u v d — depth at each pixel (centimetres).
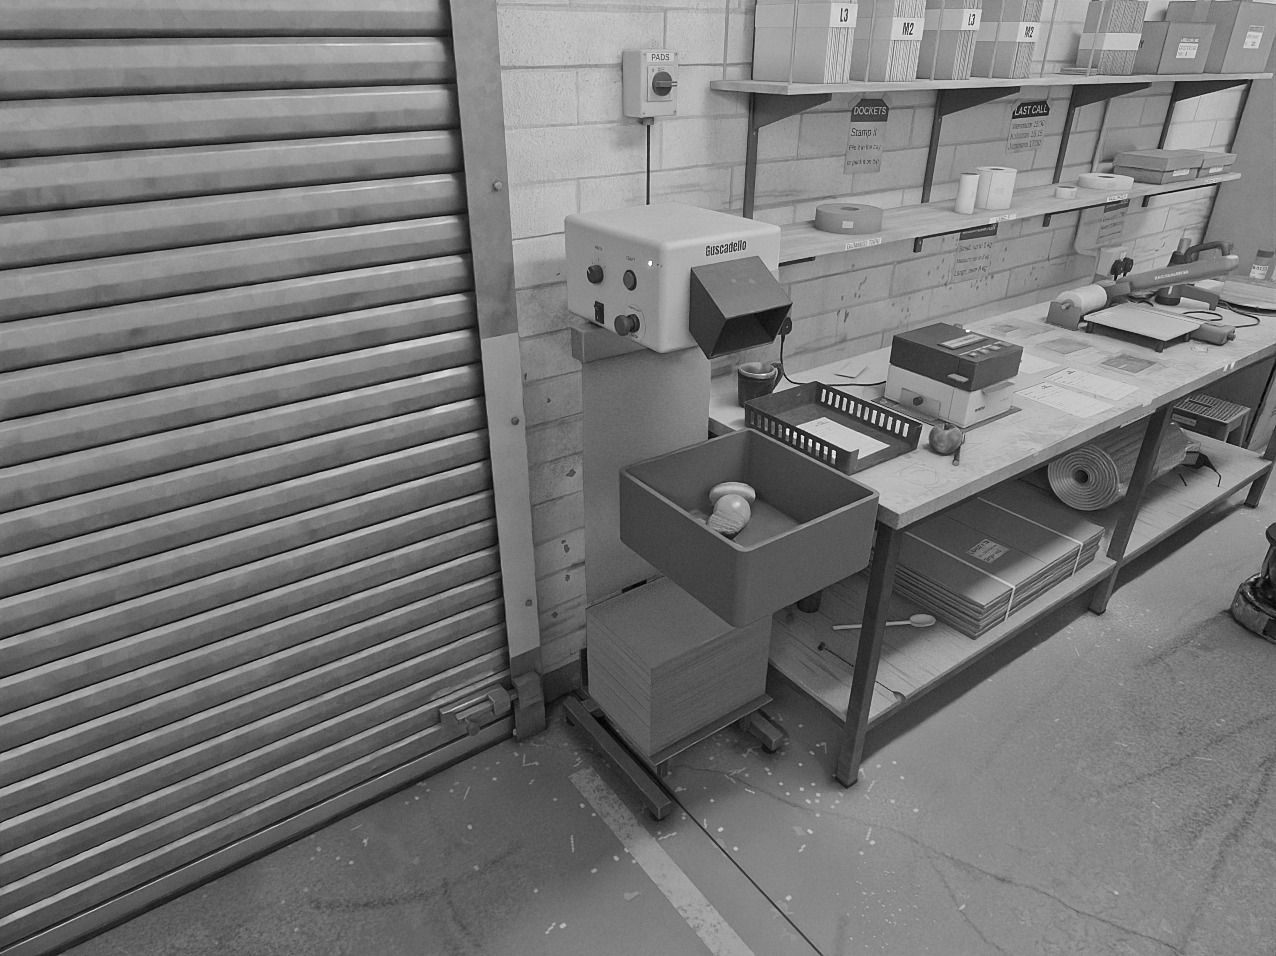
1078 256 317.7
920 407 212.8
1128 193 268.8
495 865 193.0
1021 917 181.4
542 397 196.9
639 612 205.0
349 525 173.7
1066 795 211.0
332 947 175.0
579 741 227.4
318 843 197.9
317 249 148.2
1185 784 213.9
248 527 162.3
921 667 221.6
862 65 190.9
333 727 191.7
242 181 137.0
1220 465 327.5
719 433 210.2
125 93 124.0
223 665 169.2
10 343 126.9
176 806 175.5
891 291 258.7
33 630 146.0
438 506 185.8
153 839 175.2
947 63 198.8
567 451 207.8
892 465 187.7
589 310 173.3
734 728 231.8
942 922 180.5
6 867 158.7
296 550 169.7
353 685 191.0
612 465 193.0
